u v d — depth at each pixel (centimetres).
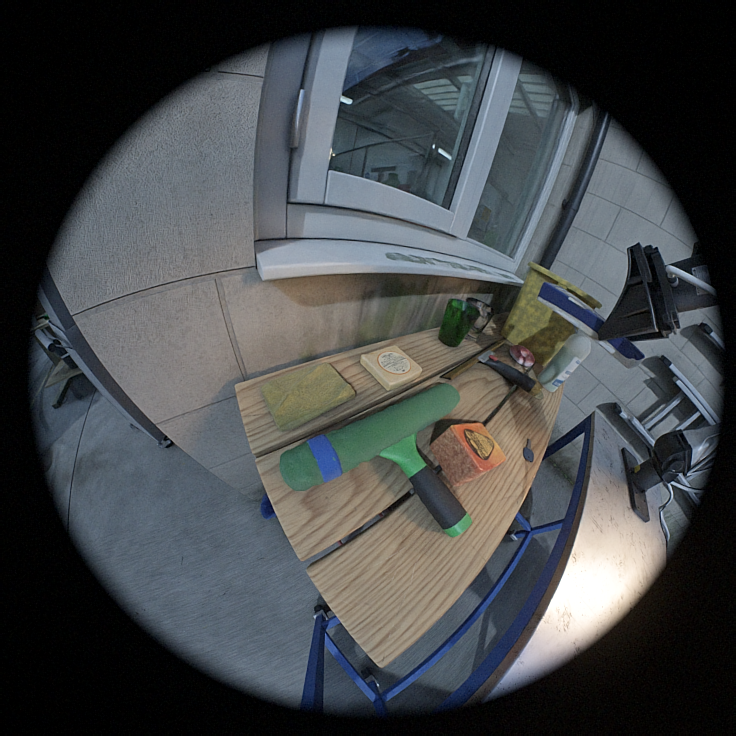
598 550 12.9
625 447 29.6
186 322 19.3
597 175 41.5
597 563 11.6
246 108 7.9
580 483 23.8
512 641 7.8
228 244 17.3
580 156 37.9
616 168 31.8
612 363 70.4
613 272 57.6
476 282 57.5
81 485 32.8
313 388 28.6
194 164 9.3
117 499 41.1
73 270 6.1
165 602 24.7
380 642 8.9
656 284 9.3
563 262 78.1
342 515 17.9
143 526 40.7
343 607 11.1
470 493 21.9
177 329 18.9
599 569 10.8
